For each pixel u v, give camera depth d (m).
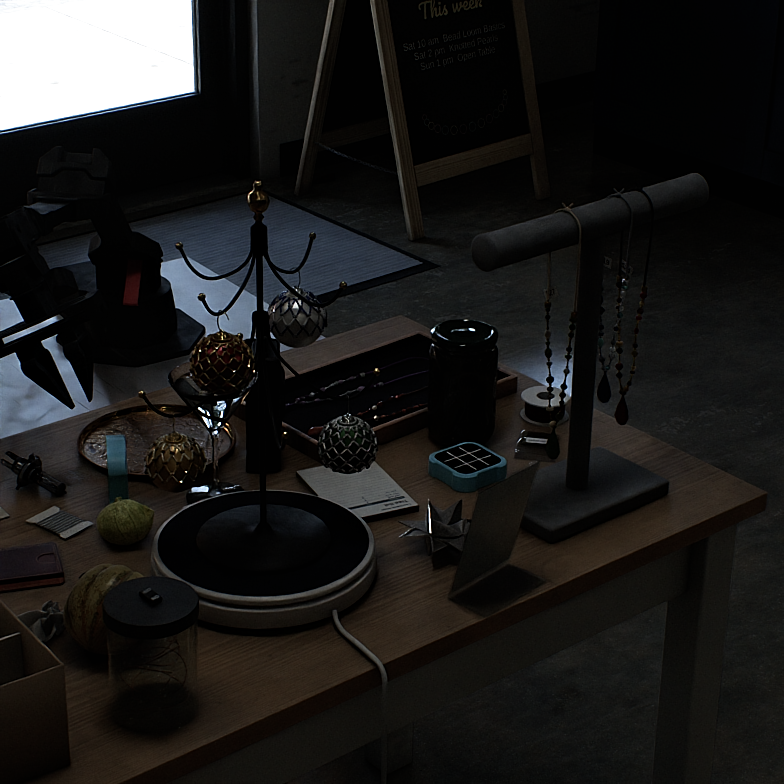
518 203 5.469
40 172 2.444
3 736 1.723
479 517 2.002
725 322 4.691
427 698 2.078
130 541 2.137
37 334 2.171
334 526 2.108
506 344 4.551
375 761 3.019
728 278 4.958
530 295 4.835
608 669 3.288
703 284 4.918
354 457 2.026
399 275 4.940
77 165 2.443
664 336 4.607
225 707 1.867
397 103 5.088
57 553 2.118
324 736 1.989
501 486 2.001
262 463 2.032
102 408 2.475
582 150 5.923
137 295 2.712
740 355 4.510
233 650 1.959
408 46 5.106
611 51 5.701
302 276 4.915
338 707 1.988
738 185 5.466
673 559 2.290
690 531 2.212
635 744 3.092
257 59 5.454
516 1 5.347
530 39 6.132
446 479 2.293
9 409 2.576
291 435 2.371
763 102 5.295
